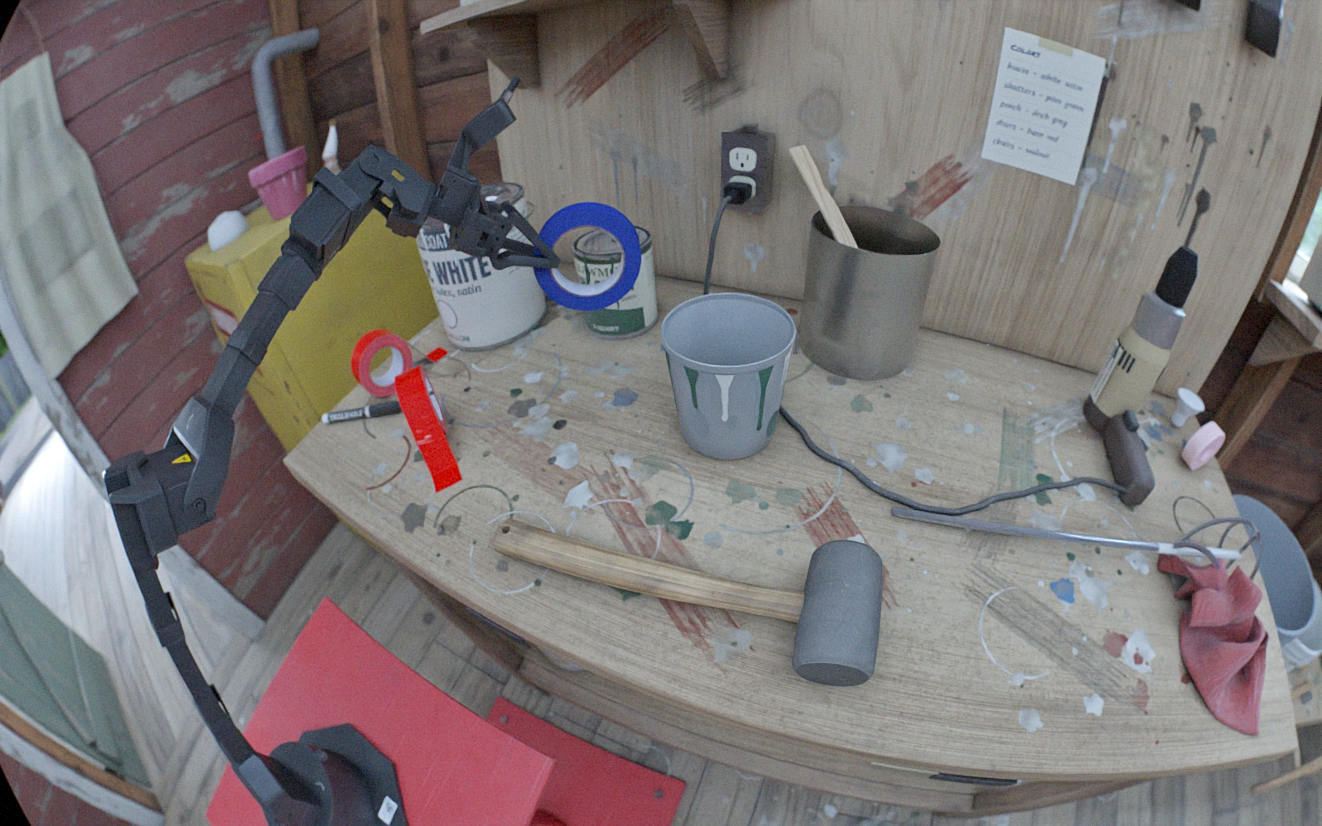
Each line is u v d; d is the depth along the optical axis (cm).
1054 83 41.5
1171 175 41.9
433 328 63.4
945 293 64.0
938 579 38.2
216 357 73.1
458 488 42.0
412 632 105.5
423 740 35.1
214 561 73.2
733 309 48.4
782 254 67.8
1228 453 62.5
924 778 74.2
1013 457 49.6
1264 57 25.8
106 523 77.6
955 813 73.7
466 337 57.6
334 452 43.1
